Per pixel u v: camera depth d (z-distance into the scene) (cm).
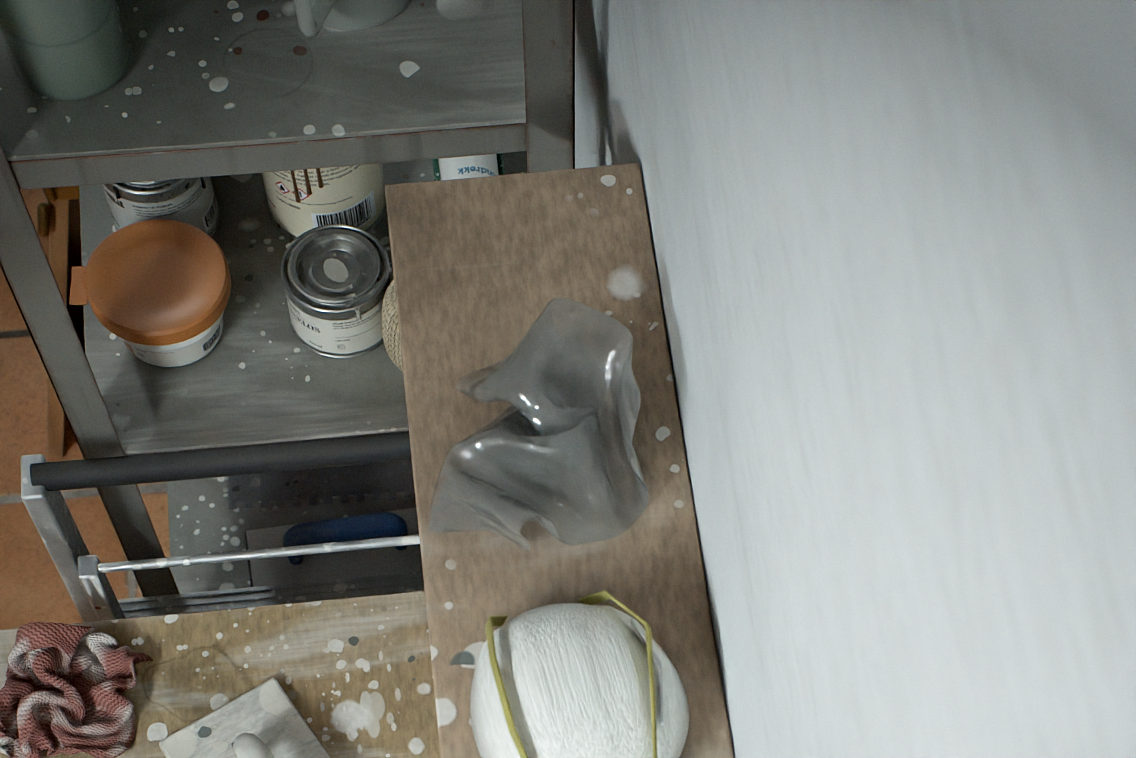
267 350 163.9
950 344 50.2
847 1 58.4
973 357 48.1
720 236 87.9
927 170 50.9
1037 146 41.8
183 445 160.0
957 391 49.9
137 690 157.6
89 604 166.5
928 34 49.7
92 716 156.4
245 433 160.5
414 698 157.5
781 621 81.5
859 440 62.3
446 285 112.7
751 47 75.3
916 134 51.7
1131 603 38.6
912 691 58.4
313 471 201.2
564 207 115.0
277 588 175.3
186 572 196.4
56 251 223.3
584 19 144.5
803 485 73.1
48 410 250.5
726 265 86.9
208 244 159.6
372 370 163.1
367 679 158.2
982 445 48.1
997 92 44.3
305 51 132.5
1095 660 41.1
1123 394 37.9
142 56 132.2
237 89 131.2
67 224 219.5
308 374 162.9
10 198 131.6
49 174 130.3
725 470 93.7
